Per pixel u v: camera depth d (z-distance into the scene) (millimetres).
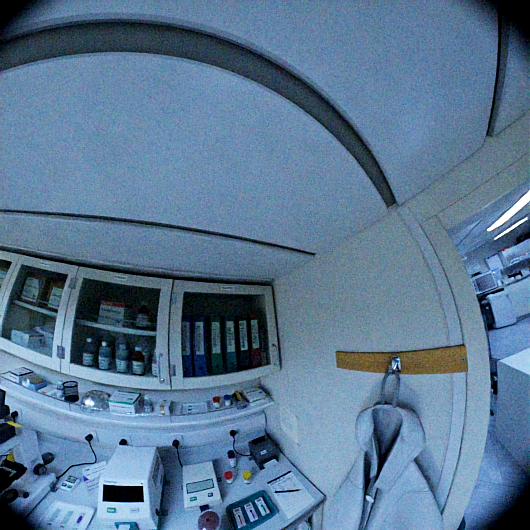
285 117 94
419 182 137
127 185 130
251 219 261
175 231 271
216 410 388
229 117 91
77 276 252
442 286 120
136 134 74
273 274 625
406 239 203
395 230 229
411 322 168
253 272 573
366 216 259
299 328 507
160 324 399
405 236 206
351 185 182
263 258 445
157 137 89
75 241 181
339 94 61
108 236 217
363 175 159
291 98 80
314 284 475
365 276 301
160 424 233
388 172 141
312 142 122
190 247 334
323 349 377
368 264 296
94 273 308
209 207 217
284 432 378
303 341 470
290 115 92
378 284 263
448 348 76
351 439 144
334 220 276
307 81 56
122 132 63
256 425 489
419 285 168
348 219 272
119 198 143
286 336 572
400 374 147
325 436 214
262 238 331
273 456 267
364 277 303
